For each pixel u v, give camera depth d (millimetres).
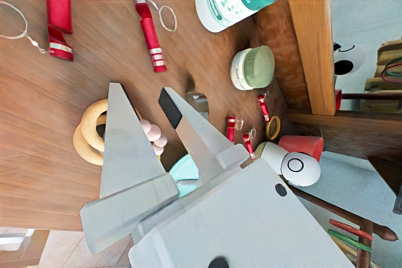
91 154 131
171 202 56
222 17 179
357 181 552
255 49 223
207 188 69
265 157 339
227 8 165
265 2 148
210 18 188
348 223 513
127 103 81
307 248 53
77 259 809
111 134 63
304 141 386
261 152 348
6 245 627
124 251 974
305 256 50
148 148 67
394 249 431
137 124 74
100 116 144
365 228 288
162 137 166
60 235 739
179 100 108
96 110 126
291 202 66
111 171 53
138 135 69
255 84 237
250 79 233
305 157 292
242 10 162
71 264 796
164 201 52
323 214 564
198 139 92
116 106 75
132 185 53
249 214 50
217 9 172
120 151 60
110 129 65
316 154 430
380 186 510
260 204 56
